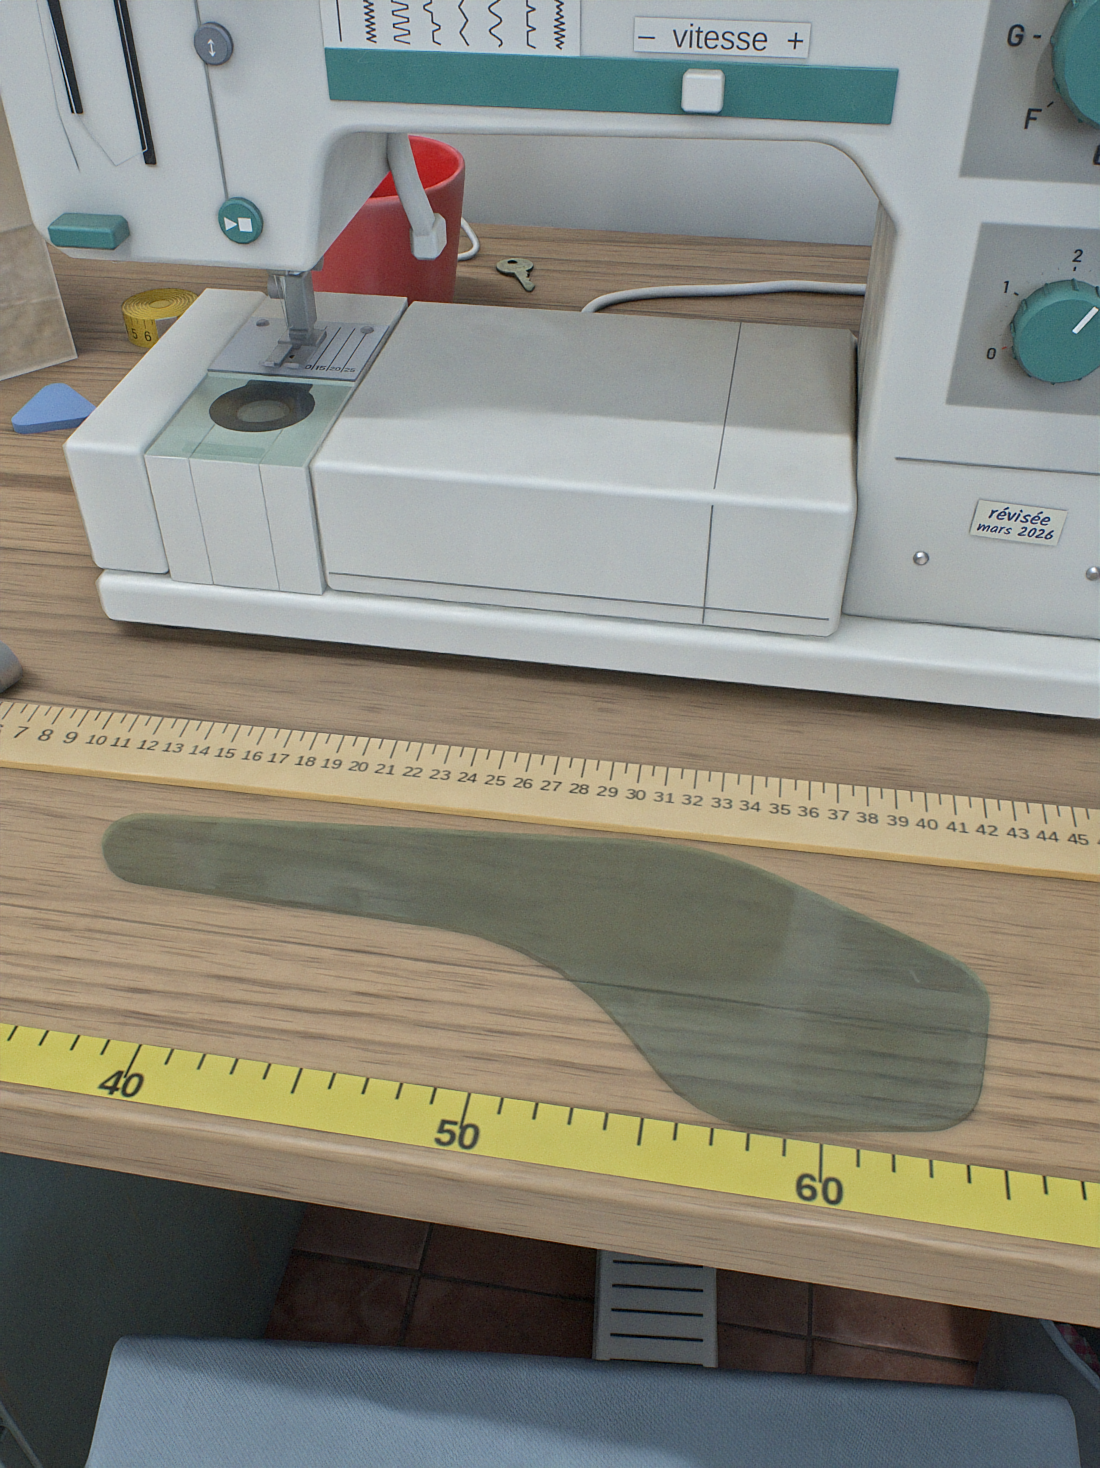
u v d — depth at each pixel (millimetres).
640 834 463
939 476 461
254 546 512
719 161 874
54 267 853
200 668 535
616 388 525
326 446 491
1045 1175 363
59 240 446
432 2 392
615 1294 1069
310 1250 1157
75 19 413
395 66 404
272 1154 375
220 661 539
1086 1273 345
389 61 404
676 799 470
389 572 509
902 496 469
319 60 408
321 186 436
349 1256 1153
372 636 525
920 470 461
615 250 865
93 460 499
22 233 701
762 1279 1133
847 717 509
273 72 413
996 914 434
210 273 842
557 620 509
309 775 481
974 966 417
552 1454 551
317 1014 406
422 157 740
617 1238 372
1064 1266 346
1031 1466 545
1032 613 490
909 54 379
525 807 467
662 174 886
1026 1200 357
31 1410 704
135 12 408
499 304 802
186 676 532
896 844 452
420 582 509
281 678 530
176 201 445
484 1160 368
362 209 667
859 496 473
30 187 451
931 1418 560
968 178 398
